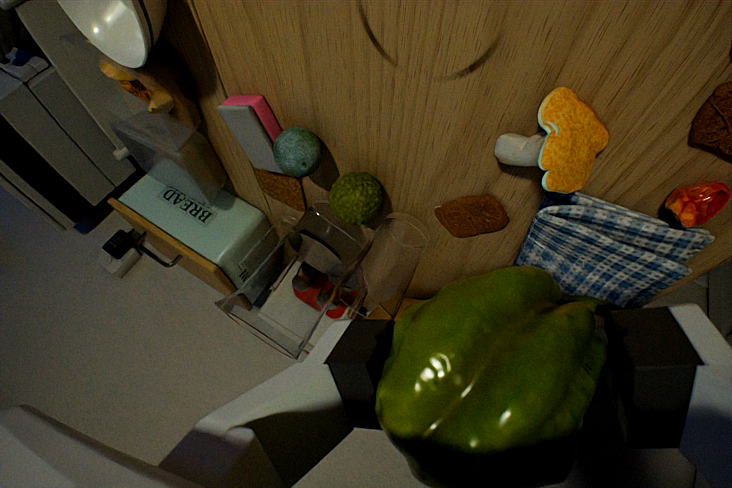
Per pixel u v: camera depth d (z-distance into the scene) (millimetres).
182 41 337
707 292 792
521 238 311
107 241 750
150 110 399
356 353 64
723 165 169
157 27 274
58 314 714
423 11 198
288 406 58
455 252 386
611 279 261
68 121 652
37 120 595
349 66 259
